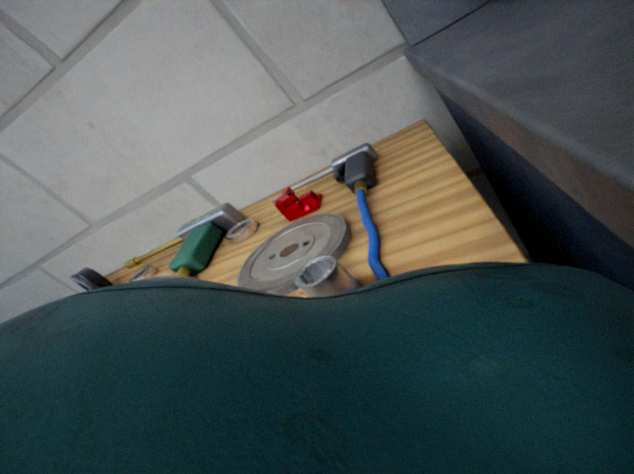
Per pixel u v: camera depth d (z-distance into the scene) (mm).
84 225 664
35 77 489
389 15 405
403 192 340
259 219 507
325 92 472
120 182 594
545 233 306
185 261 441
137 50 454
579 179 106
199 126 518
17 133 548
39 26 448
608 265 171
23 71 485
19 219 669
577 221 180
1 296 843
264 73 462
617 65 123
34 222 671
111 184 598
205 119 510
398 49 430
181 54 453
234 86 476
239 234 465
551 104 125
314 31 423
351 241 317
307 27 421
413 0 378
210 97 488
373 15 407
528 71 162
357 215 352
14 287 815
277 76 464
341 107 482
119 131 533
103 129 532
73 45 456
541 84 143
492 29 268
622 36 139
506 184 364
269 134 516
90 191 612
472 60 227
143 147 548
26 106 518
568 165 108
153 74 473
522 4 277
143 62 463
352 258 294
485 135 303
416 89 459
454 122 482
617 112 101
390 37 421
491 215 245
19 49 469
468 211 262
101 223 660
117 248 697
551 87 136
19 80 494
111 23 437
